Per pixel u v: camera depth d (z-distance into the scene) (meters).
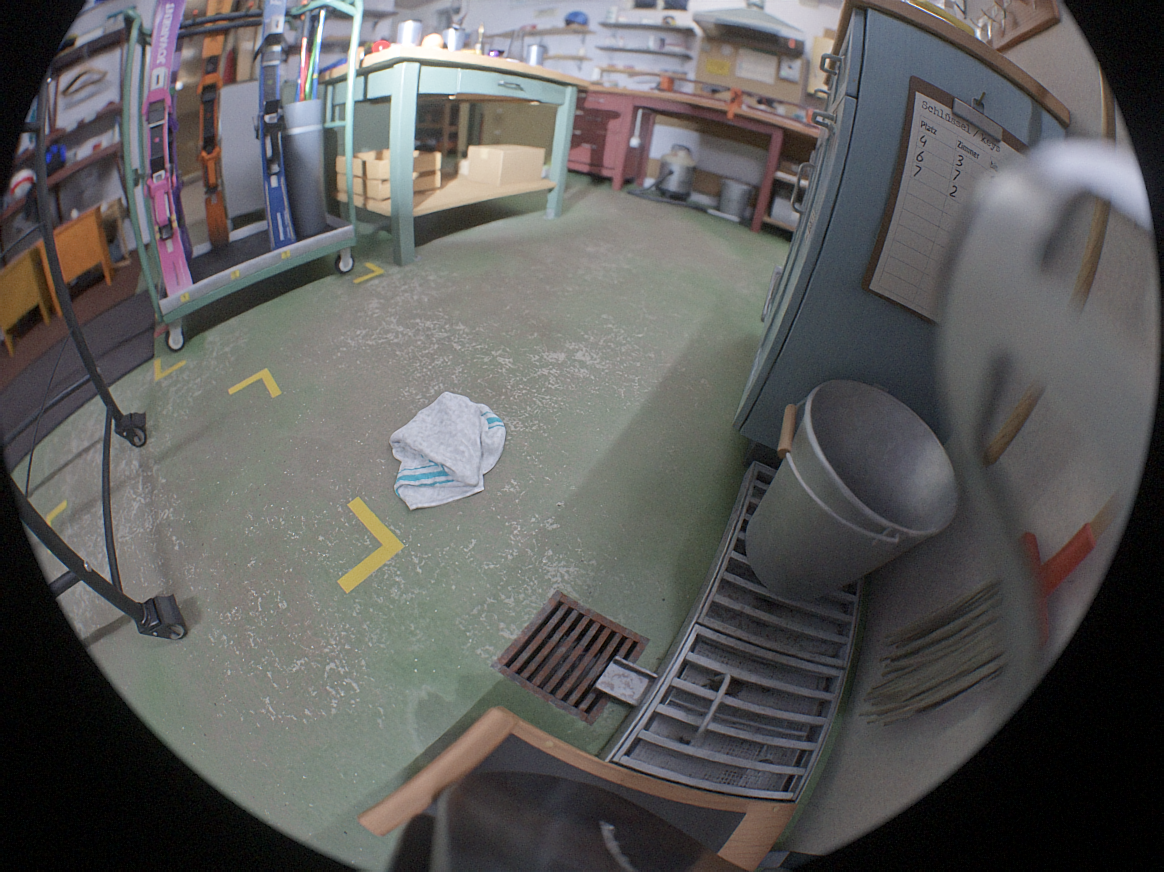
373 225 1.595
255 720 0.114
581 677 0.372
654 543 0.503
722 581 0.414
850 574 0.285
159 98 0.337
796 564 0.335
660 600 0.418
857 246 0.400
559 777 0.152
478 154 1.617
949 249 0.072
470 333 0.932
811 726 0.196
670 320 1.122
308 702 0.184
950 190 0.278
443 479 0.535
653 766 0.178
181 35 0.343
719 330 1.109
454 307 1.031
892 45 0.248
